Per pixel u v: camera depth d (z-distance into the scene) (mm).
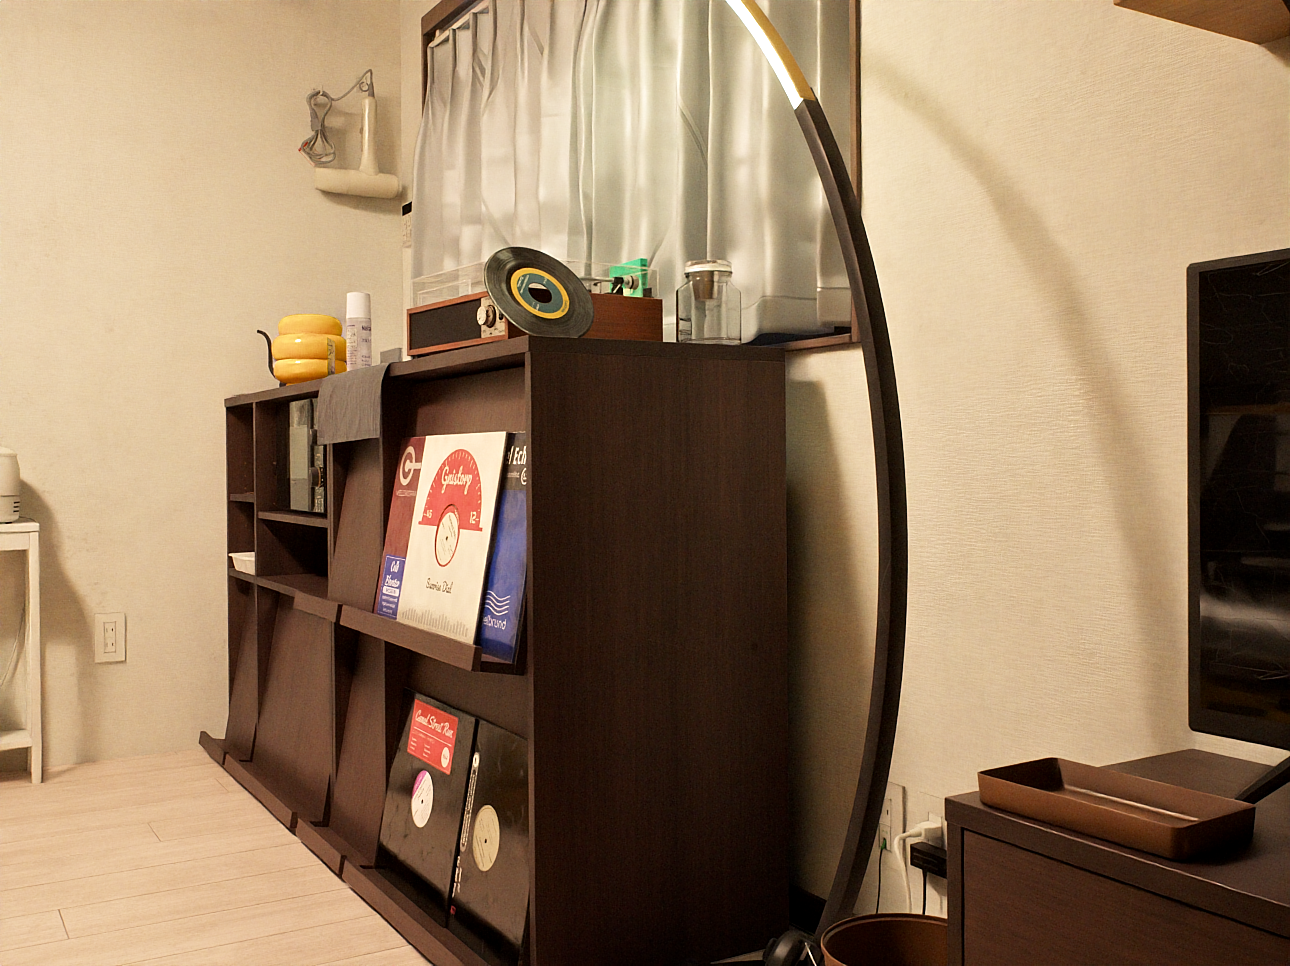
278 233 3264
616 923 1710
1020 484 1546
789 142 1925
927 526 1688
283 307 3271
